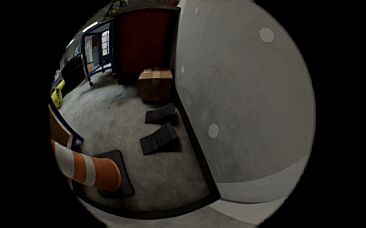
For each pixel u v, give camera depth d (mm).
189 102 445
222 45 162
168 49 646
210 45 206
